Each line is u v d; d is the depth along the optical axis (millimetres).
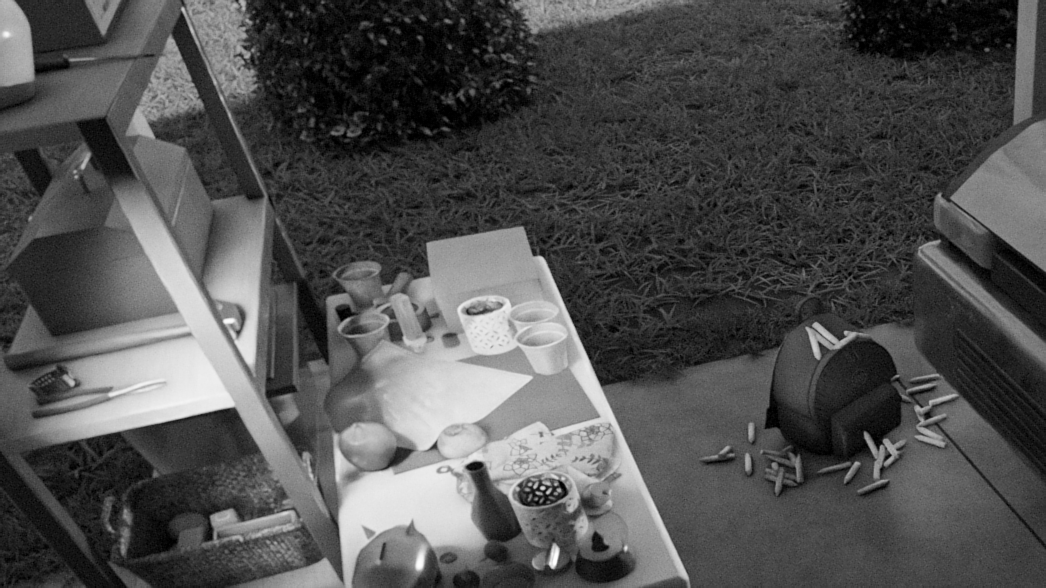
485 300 2073
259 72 5087
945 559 2558
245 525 1754
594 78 5590
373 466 1726
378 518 1656
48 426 1377
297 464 1564
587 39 6144
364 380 1982
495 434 1838
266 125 5014
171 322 1610
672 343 3378
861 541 2611
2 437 1355
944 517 2686
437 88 4778
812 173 4487
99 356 1526
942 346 2702
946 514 2695
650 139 4825
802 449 2919
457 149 4778
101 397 1420
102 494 2707
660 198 4215
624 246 3946
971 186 2572
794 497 2750
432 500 1694
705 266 3790
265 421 1497
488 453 1749
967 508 2714
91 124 1169
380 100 4624
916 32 5818
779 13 6560
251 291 1692
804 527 2654
